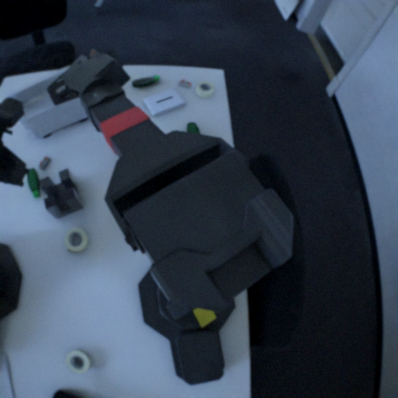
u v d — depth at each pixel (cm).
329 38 201.7
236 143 160.0
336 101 185.6
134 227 16.2
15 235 55.5
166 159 19.6
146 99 72.7
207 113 75.5
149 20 198.0
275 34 215.0
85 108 27.3
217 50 191.3
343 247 145.6
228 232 16.7
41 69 103.2
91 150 66.4
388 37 114.6
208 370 46.4
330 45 202.5
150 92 75.8
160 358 51.2
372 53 134.2
